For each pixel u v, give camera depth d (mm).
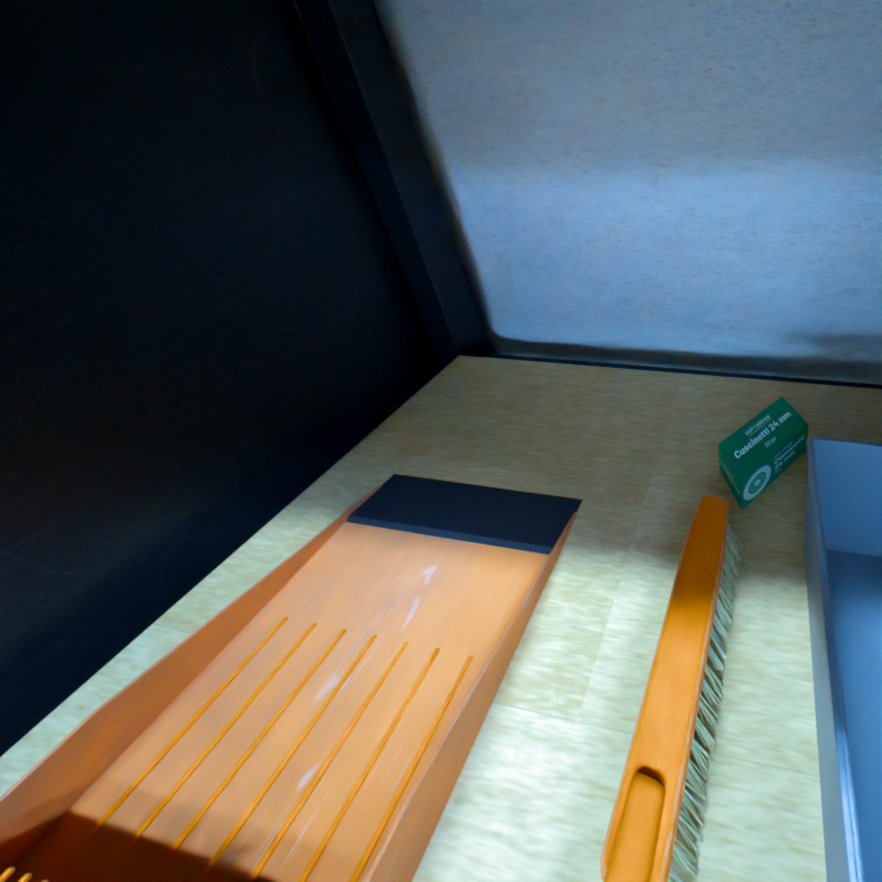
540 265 573
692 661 216
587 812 200
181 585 320
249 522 362
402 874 179
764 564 301
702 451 395
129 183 293
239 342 354
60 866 189
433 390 488
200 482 330
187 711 236
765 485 354
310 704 237
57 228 264
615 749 219
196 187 327
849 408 440
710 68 436
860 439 402
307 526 338
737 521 331
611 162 495
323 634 267
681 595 245
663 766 183
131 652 264
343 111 433
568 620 273
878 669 244
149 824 200
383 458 399
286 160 388
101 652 282
